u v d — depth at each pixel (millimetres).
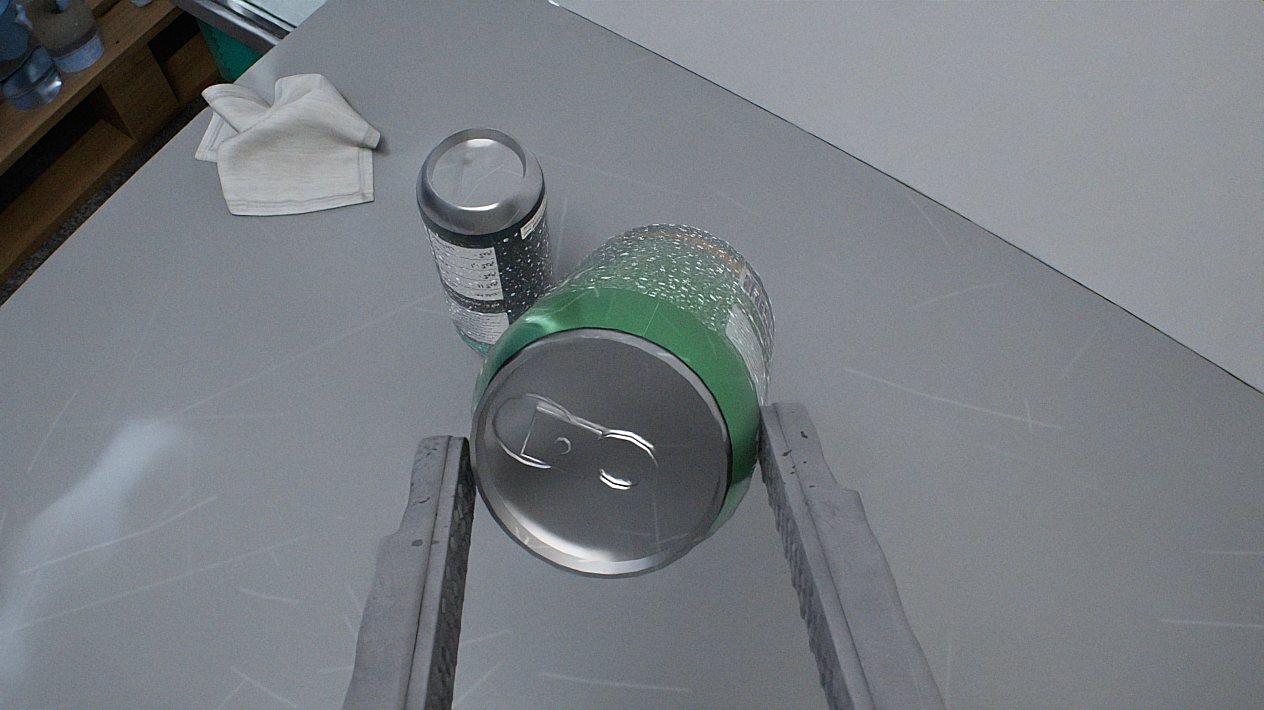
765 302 267
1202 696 403
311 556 428
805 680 408
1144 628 419
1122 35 374
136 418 456
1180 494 450
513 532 201
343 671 405
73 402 459
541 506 202
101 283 492
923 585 428
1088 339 490
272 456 450
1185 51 360
